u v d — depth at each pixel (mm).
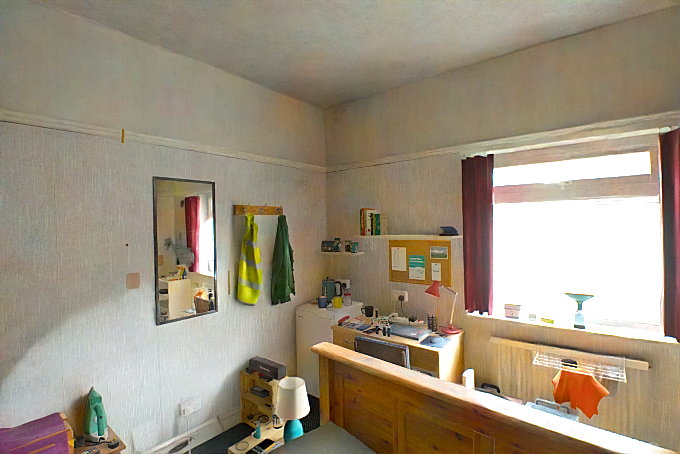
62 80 1795
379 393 1428
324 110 3530
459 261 2653
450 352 2376
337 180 3434
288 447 1290
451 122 2672
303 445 1295
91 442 1755
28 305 1676
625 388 1931
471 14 1943
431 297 2809
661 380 1889
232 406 2621
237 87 2693
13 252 1634
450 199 2691
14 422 1615
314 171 3403
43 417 1634
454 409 1180
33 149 1699
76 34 1842
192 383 2368
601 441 856
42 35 1721
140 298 2109
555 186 2347
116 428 1981
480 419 1114
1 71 1595
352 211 3320
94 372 1901
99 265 1934
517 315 2382
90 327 1892
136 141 2093
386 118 3054
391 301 3056
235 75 2675
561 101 2192
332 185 3479
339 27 2063
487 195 2397
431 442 1256
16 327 1636
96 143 1926
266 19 1962
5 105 1609
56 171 1776
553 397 2177
